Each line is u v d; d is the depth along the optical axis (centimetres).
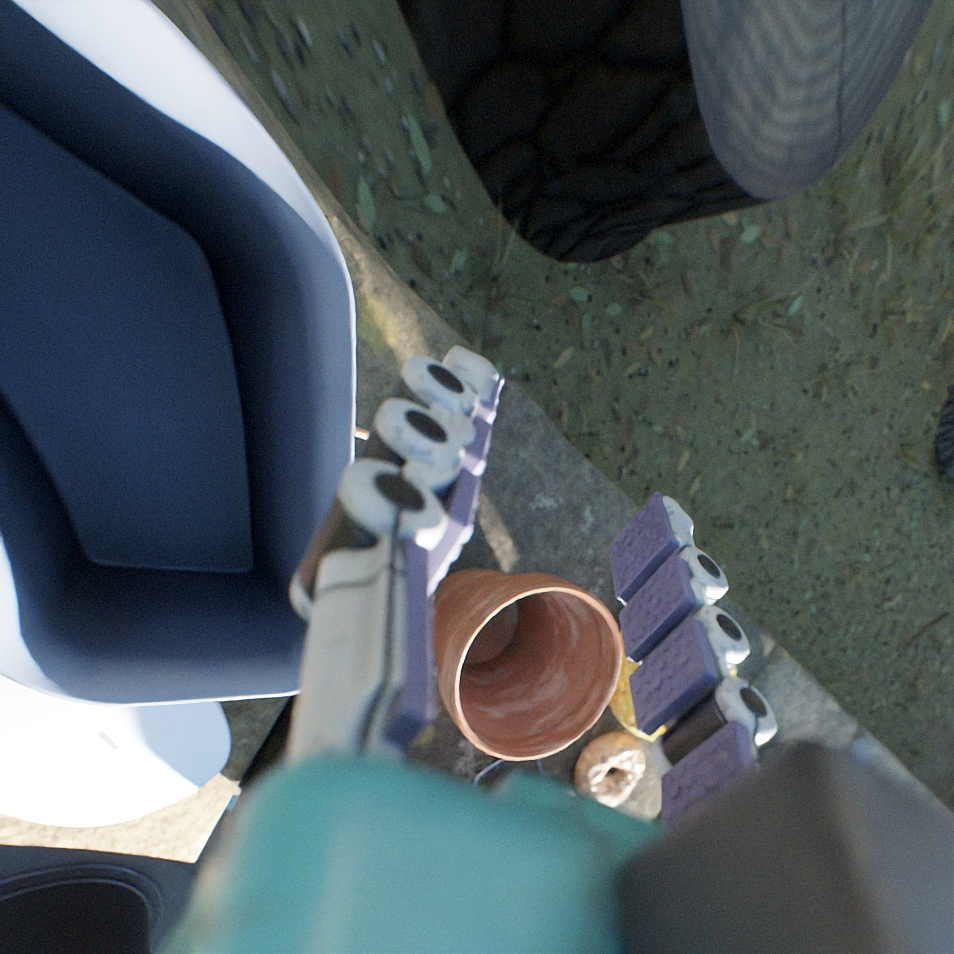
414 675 7.0
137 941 85.3
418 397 11.5
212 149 24.0
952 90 137.8
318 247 24.9
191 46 22.6
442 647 40.7
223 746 41.5
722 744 11.8
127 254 32.3
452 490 10.3
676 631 13.5
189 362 34.1
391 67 88.6
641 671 14.1
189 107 23.3
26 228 31.4
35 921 81.4
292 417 29.6
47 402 32.8
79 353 32.6
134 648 29.7
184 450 35.4
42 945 78.7
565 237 100.4
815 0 72.0
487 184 96.0
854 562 196.5
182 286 33.2
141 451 34.6
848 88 77.2
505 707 49.5
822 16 72.9
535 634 52.0
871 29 76.6
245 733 45.5
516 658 53.0
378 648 7.0
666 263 116.7
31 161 31.1
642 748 71.9
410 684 6.9
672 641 13.6
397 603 7.5
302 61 84.9
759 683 80.1
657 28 67.5
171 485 35.8
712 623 13.6
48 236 31.6
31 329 32.0
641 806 77.3
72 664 27.3
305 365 27.6
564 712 49.5
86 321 32.4
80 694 27.1
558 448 48.6
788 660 79.8
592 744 65.4
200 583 36.9
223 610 35.0
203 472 36.3
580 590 41.7
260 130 23.4
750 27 69.0
